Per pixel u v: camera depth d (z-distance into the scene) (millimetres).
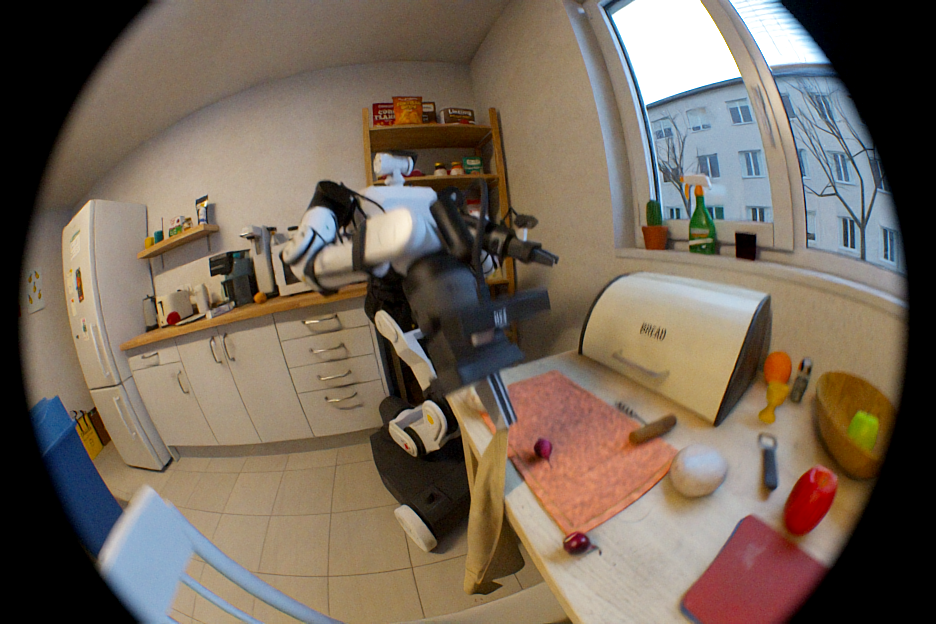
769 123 214
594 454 305
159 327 943
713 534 130
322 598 488
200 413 976
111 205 512
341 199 602
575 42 596
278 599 148
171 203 1018
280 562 589
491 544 327
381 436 1202
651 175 677
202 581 317
